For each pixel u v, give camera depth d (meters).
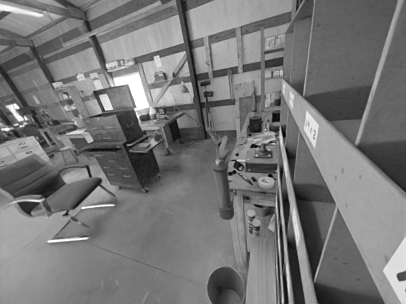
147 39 3.407
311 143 0.153
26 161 1.747
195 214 1.852
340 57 0.177
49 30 4.150
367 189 0.068
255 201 0.886
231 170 0.969
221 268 1.083
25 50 4.793
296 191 0.280
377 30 0.159
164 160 3.301
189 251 1.467
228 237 1.524
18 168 1.659
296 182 0.271
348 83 0.186
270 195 0.760
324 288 0.150
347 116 0.202
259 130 1.436
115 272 1.411
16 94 5.801
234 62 3.059
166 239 1.621
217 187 0.650
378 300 0.133
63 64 4.550
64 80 4.794
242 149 1.196
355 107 0.194
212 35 2.934
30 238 1.962
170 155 3.476
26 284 1.452
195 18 2.927
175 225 1.759
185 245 1.527
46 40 4.341
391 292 0.054
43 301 1.301
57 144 5.847
